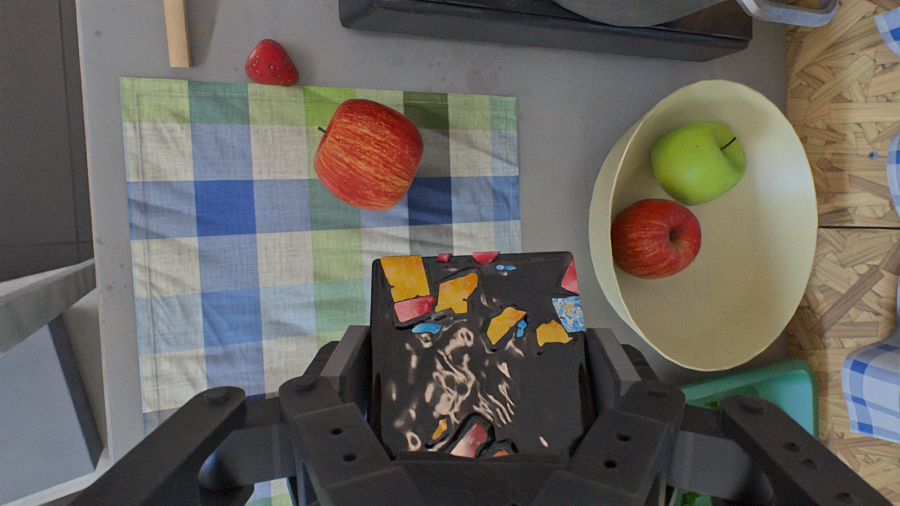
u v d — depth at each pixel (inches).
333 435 4.06
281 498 15.32
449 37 16.21
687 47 18.27
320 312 15.57
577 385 6.14
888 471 20.57
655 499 4.18
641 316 19.05
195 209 14.19
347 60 15.67
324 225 15.52
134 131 13.57
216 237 14.41
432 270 6.83
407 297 6.63
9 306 19.02
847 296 21.50
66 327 38.20
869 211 20.62
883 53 19.90
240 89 14.51
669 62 20.44
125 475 3.95
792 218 20.06
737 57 21.83
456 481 3.92
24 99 41.56
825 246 22.14
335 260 15.68
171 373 14.10
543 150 18.39
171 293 14.04
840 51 21.20
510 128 17.79
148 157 13.72
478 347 6.37
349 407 4.44
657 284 20.29
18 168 41.57
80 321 38.52
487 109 17.43
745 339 19.18
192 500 4.24
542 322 6.46
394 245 16.37
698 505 21.56
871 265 20.67
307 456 3.92
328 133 14.18
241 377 14.79
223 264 14.50
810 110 22.35
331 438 4.02
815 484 3.80
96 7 13.21
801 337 23.24
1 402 33.64
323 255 15.54
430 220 16.80
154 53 13.74
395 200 14.04
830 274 22.03
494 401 6.08
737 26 18.20
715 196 18.11
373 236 16.10
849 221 21.27
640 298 19.54
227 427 4.71
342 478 3.59
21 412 34.06
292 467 5.09
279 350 15.16
